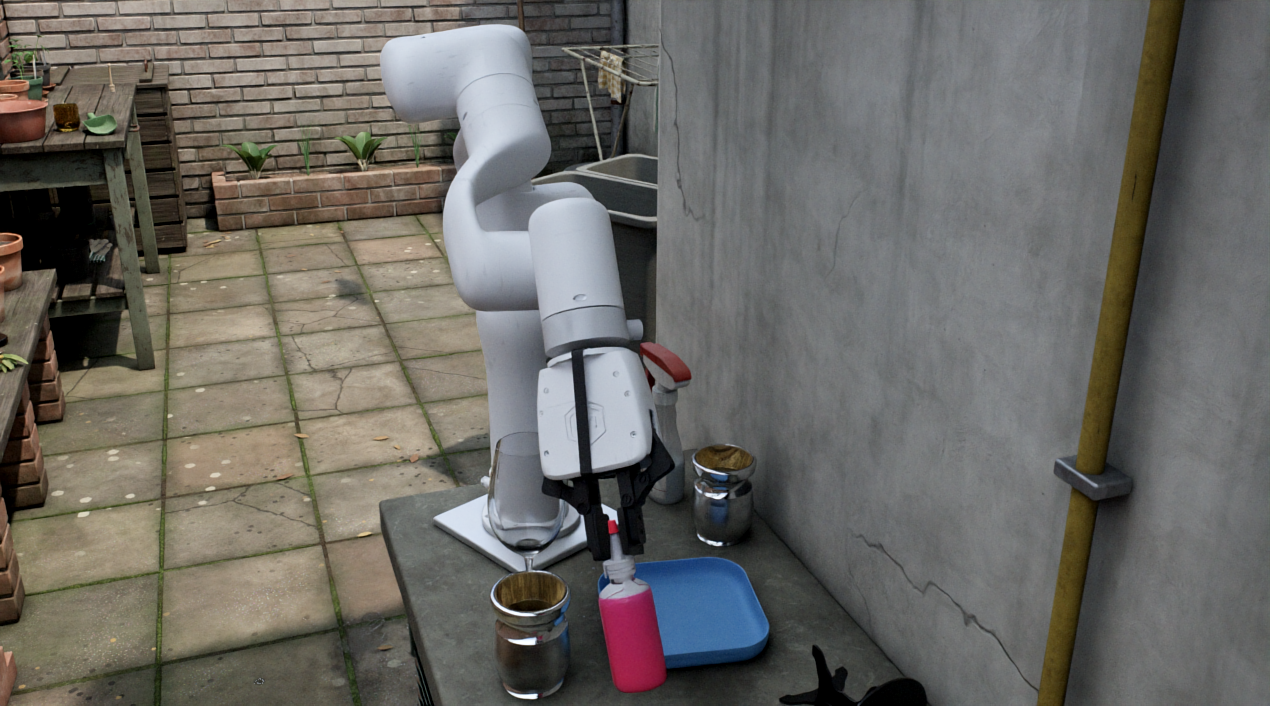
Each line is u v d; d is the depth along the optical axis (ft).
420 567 4.572
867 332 3.950
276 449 11.763
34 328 10.637
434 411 12.625
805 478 4.538
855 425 4.109
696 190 5.217
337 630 8.927
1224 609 2.614
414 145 20.102
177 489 10.982
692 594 4.401
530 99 3.884
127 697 8.198
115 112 14.086
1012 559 3.338
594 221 3.362
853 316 4.027
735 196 4.829
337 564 9.801
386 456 11.632
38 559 9.844
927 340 3.611
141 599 9.307
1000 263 3.220
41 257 17.643
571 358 3.264
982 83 3.196
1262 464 2.466
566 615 4.280
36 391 12.095
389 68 3.955
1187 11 2.503
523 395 4.483
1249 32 2.361
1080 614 3.085
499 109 3.800
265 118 19.521
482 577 4.510
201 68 18.912
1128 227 2.613
